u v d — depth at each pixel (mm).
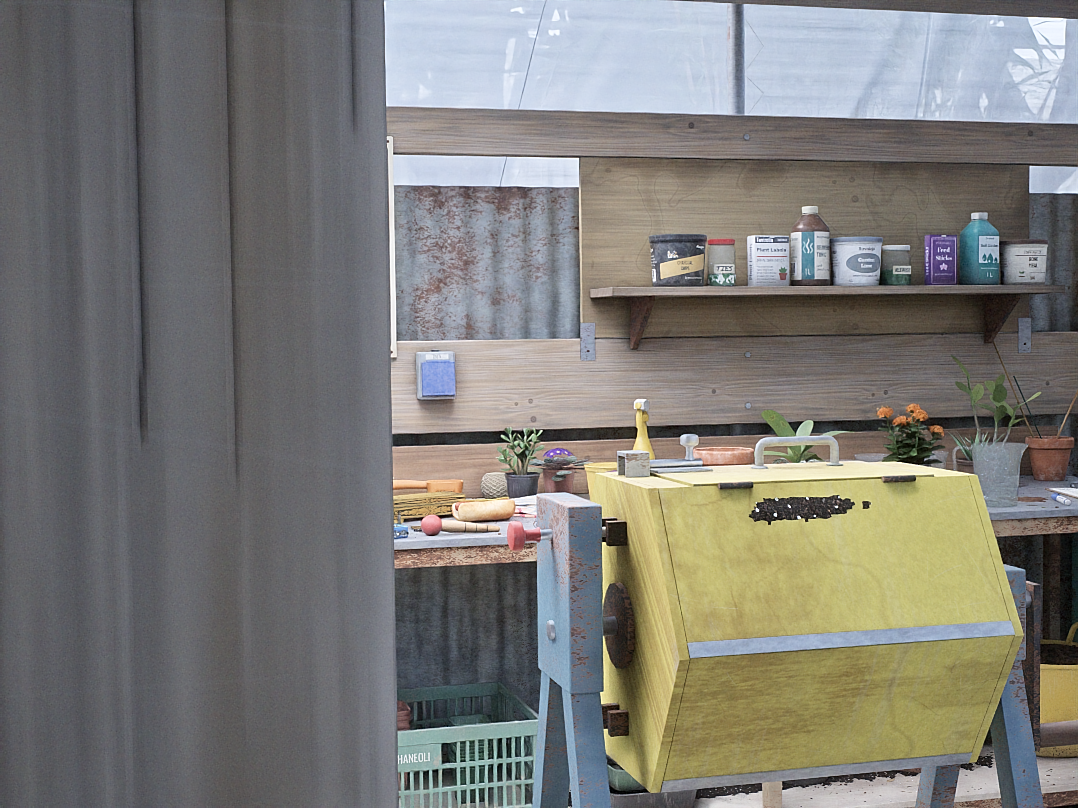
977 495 1748
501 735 3381
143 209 110
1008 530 3523
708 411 4123
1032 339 4368
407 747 3324
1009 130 4317
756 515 1671
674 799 3430
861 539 1687
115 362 110
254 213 112
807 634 1618
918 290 4041
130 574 111
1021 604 1815
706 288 3887
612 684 1801
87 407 109
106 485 110
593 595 1676
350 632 115
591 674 1680
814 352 4195
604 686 1833
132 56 109
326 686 115
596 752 1674
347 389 114
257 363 112
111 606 111
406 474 3889
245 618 113
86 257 109
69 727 110
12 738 109
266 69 112
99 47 108
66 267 109
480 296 4059
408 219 3993
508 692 3677
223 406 112
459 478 3925
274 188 112
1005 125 4313
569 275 4113
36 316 108
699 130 4078
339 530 115
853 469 1816
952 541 1711
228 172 111
